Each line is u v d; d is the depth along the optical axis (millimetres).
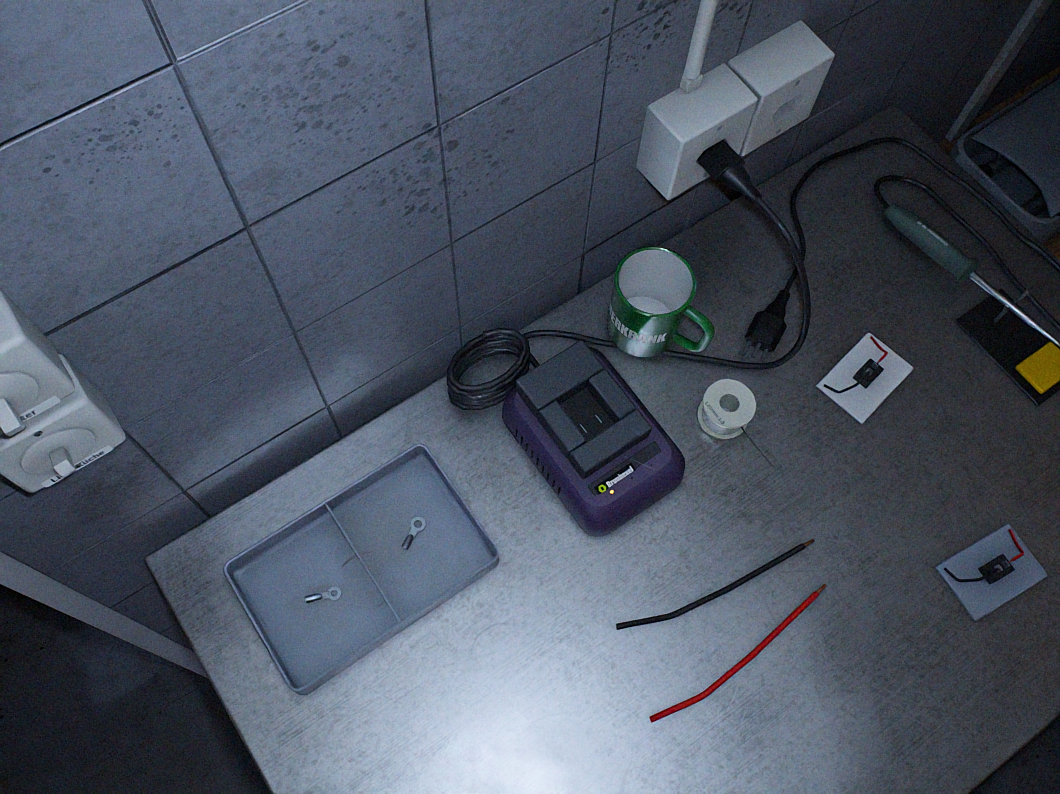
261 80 543
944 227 1070
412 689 862
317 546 910
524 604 895
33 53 447
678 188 880
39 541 798
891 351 1002
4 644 1711
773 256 1052
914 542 923
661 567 910
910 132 1123
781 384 989
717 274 1041
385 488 934
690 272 933
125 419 731
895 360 998
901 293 1035
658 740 848
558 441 896
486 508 932
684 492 941
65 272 571
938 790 834
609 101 783
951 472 953
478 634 883
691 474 948
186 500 898
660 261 959
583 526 909
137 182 549
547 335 1004
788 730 852
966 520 933
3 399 552
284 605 887
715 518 931
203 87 523
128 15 461
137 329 654
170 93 513
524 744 845
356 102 605
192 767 1633
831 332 1015
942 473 952
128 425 740
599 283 1035
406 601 890
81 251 565
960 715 860
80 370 653
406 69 608
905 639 886
